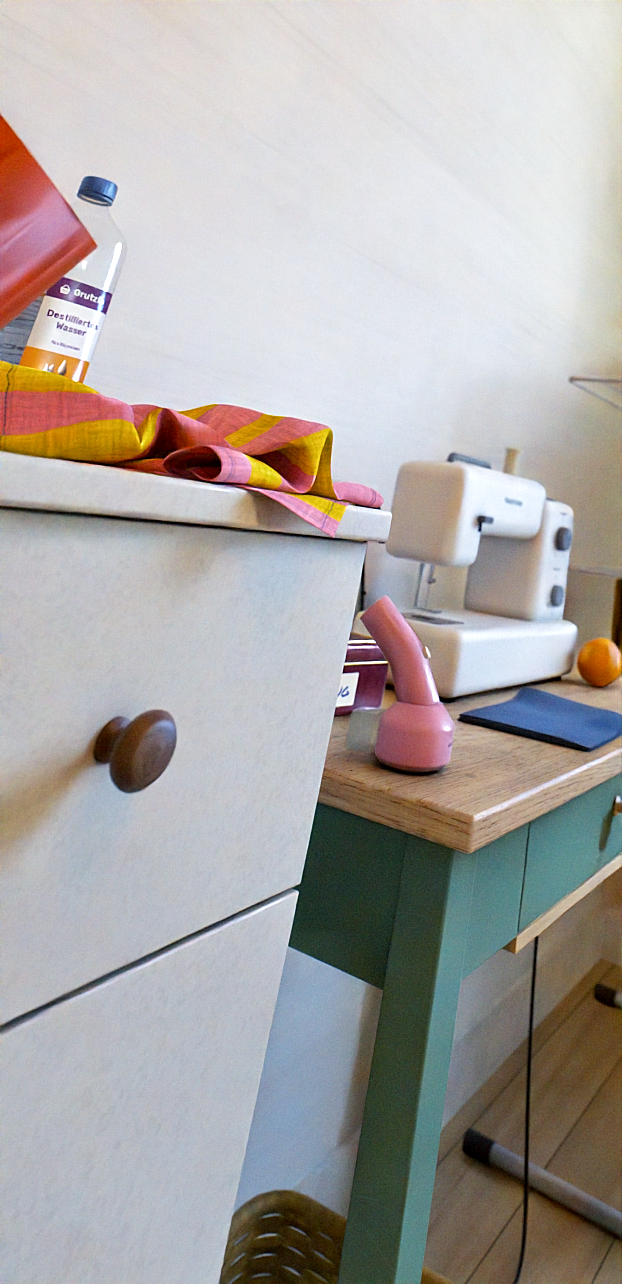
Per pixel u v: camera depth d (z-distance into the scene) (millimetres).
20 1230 369
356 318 1349
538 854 785
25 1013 373
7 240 368
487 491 1144
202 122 1084
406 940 629
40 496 374
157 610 439
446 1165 1350
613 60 2510
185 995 445
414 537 1084
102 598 412
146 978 425
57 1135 384
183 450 478
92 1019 400
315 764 540
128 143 981
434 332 1553
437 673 993
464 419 1631
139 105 998
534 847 778
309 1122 1167
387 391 1412
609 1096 1562
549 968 1803
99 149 946
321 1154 1186
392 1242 564
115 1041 410
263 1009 492
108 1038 406
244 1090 478
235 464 478
